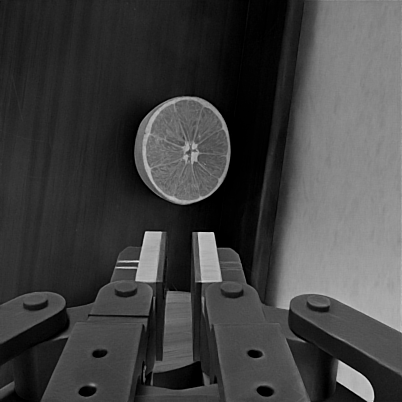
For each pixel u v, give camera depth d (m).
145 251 0.133
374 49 0.315
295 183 0.360
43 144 0.295
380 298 0.293
